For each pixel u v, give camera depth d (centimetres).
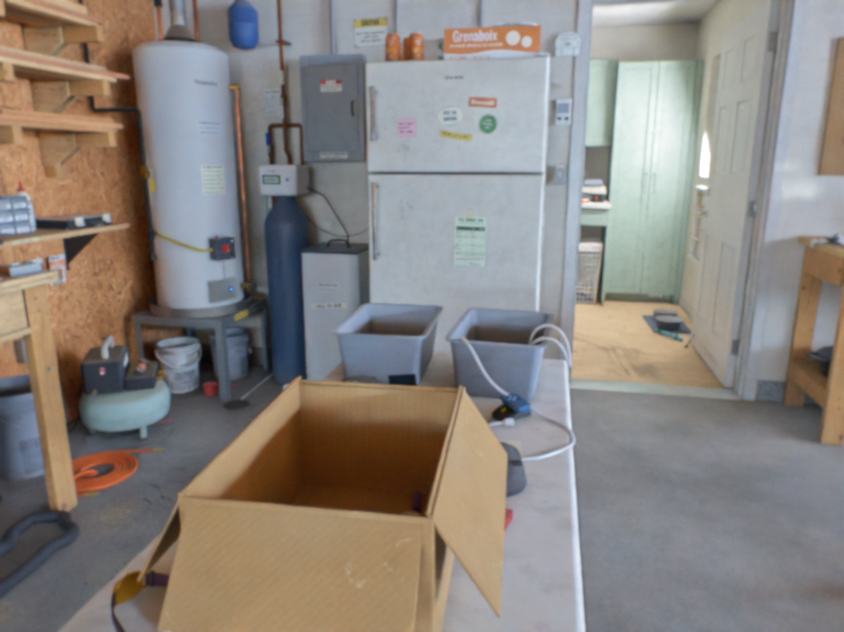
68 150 278.0
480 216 263.4
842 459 269.1
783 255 316.2
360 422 98.3
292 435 96.5
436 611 65.3
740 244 334.5
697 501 236.1
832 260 281.0
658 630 171.3
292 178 328.2
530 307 267.9
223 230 331.1
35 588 188.5
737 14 418.8
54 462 222.4
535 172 255.3
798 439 288.5
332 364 336.3
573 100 318.8
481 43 260.6
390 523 60.8
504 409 129.7
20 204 254.6
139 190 351.0
